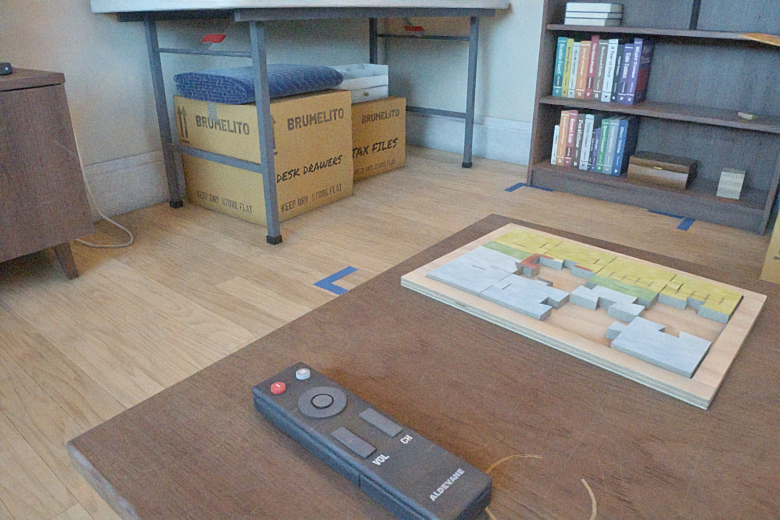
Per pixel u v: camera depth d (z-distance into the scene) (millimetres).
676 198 2007
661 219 1984
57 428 985
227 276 1561
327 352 458
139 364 1172
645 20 2104
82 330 1294
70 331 1290
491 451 355
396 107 2471
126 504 314
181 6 1427
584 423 378
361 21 2774
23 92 1271
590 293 524
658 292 525
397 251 1720
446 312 518
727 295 519
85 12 1765
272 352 458
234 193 1948
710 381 403
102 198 1968
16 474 881
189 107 1942
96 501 837
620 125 2113
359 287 564
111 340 1256
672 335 472
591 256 602
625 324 489
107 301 1425
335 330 490
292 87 1852
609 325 488
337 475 337
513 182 2397
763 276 1235
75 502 833
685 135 2150
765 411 385
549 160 2397
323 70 2000
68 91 1792
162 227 1911
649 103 2113
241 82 1718
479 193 2254
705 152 2124
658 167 2047
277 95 1833
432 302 536
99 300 1430
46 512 814
